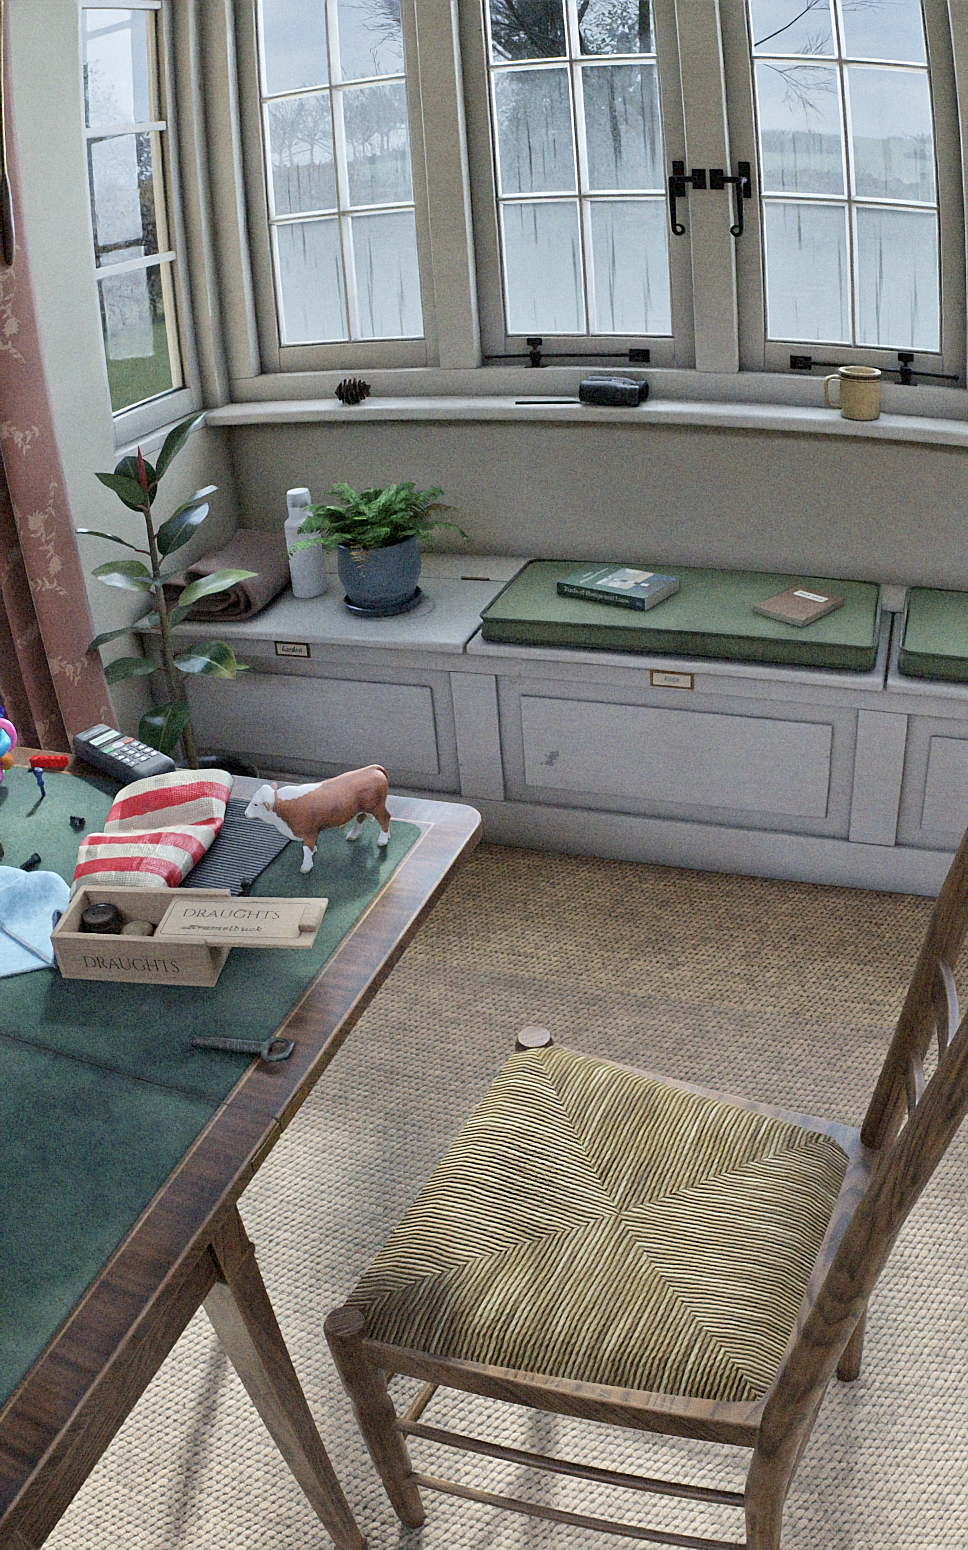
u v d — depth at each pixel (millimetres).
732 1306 915
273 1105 798
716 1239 989
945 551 2316
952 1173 1570
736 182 2082
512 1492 1181
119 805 1143
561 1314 925
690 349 2360
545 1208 1038
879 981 1975
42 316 2017
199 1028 874
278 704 2467
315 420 2530
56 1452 537
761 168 2128
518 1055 1243
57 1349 601
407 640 2259
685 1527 1116
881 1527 1071
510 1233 1011
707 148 2095
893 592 2348
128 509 2397
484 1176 1073
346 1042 1935
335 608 2432
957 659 1938
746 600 2182
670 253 2279
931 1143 611
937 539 2311
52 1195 717
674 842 2303
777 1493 858
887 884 2192
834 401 2269
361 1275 1500
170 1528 1115
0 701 2027
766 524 2423
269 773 2556
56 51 1826
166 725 2087
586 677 2202
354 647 2335
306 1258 1528
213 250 2519
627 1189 1057
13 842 1130
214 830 1098
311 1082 834
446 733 2374
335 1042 867
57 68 1847
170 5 2175
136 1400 679
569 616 2164
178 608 2227
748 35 1985
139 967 917
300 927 912
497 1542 1116
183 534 2096
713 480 2416
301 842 1104
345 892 1028
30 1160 745
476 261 2408
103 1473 1181
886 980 1975
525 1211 1035
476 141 2271
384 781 1071
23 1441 535
